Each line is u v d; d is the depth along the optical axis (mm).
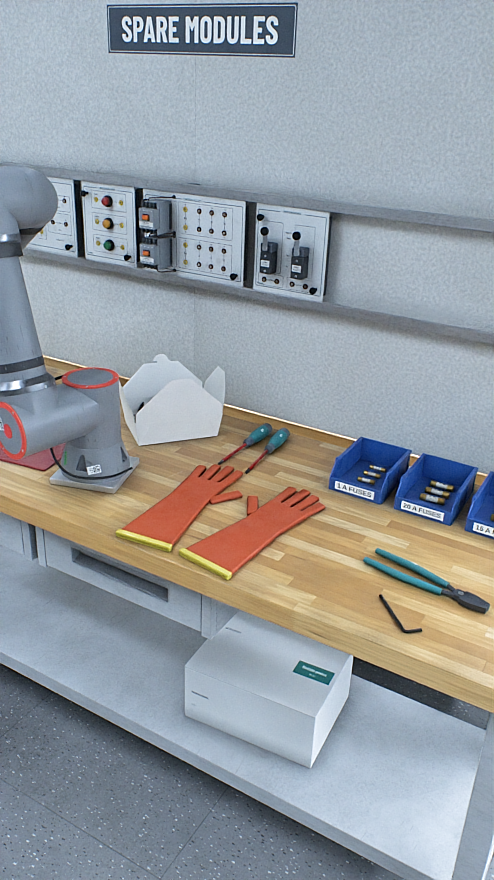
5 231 1362
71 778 1954
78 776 1961
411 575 1356
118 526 1467
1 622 2164
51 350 2250
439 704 2236
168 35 1692
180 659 2054
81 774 1967
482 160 1451
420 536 1475
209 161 1753
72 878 1712
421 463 1664
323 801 1665
